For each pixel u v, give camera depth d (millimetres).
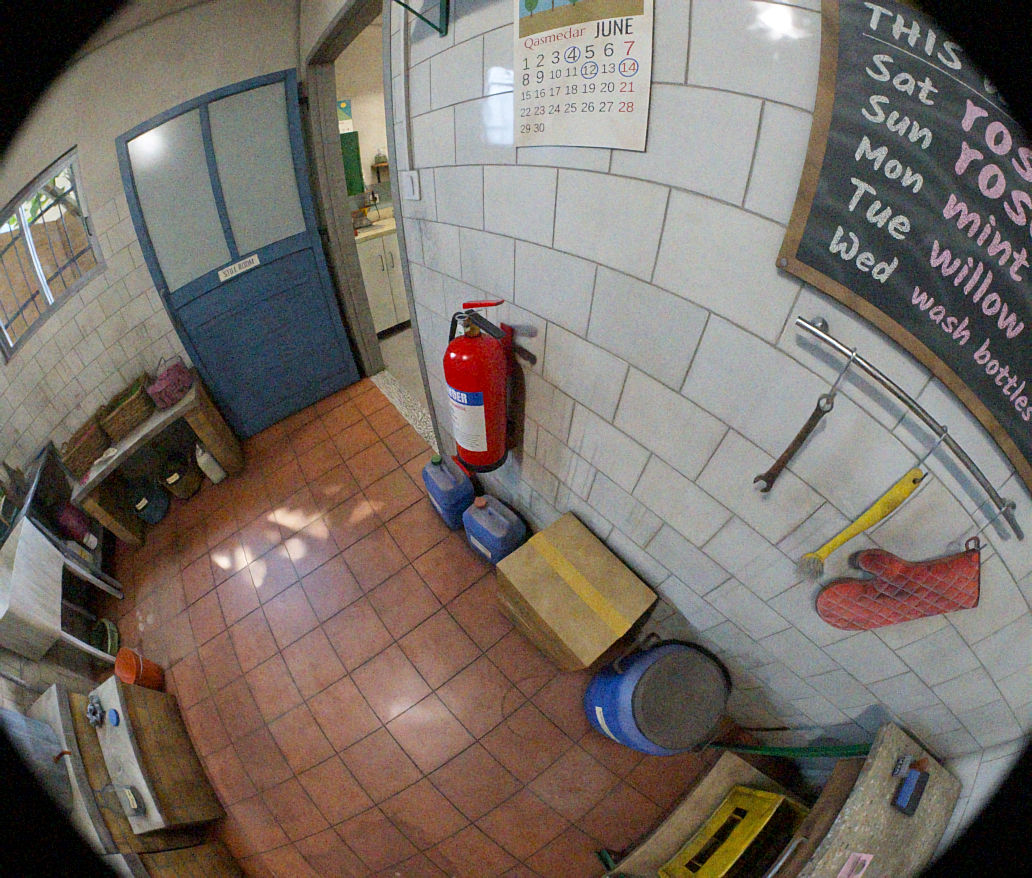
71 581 610
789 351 322
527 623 936
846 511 328
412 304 1060
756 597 542
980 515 129
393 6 291
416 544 1397
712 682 614
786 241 245
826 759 454
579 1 172
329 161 1141
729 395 425
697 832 423
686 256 366
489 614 1203
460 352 672
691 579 687
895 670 262
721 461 489
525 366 774
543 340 679
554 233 505
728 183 264
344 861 400
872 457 273
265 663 932
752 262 302
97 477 766
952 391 145
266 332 1519
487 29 278
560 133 366
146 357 1061
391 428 1872
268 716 776
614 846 533
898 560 226
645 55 203
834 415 303
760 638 573
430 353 1157
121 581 930
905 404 193
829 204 182
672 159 293
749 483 461
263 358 1593
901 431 226
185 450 1521
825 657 422
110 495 952
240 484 1537
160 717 483
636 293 459
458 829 598
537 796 711
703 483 541
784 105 150
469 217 629
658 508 667
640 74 228
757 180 236
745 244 296
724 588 610
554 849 544
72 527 700
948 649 155
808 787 453
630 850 510
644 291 446
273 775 598
